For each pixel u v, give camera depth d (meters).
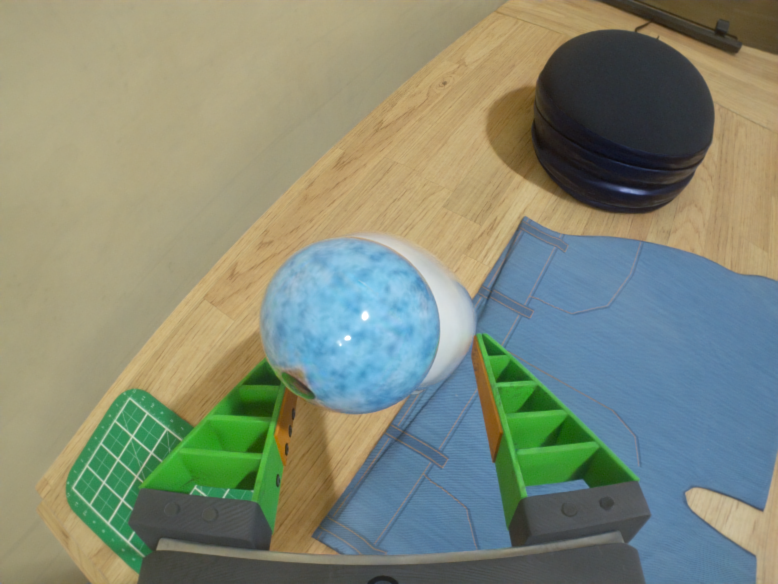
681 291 0.377
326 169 0.472
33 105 0.254
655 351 0.349
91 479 0.305
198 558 0.090
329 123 0.614
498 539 0.282
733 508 0.278
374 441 0.328
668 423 0.316
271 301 0.096
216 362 0.363
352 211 0.440
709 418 0.314
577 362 0.348
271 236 0.428
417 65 0.738
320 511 0.301
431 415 0.330
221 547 0.100
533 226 0.419
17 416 0.350
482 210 0.437
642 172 0.375
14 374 0.332
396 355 0.093
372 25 0.570
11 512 0.385
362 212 0.439
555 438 0.143
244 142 0.488
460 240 0.419
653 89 0.348
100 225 0.365
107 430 0.328
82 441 0.324
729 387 0.326
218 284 0.402
